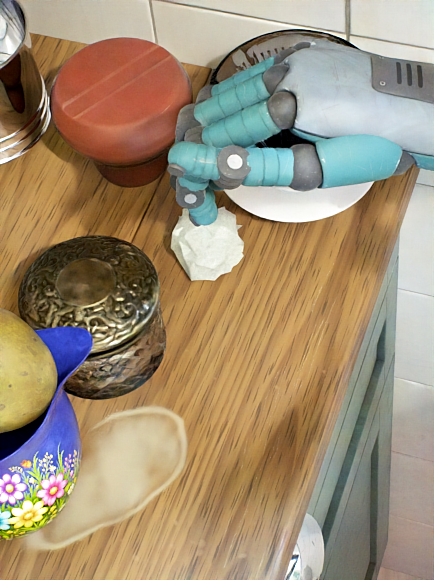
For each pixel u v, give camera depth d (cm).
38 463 78.3
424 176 110.6
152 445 88.9
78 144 95.0
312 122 64.3
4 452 89.1
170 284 96.2
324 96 64.4
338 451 110.9
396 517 161.6
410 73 66.2
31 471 78.2
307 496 87.2
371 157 64.7
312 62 66.0
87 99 95.3
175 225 99.2
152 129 94.0
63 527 86.1
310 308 94.1
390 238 97.5
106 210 100.5
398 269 121.9
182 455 88.4
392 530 164.6
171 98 94.6
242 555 84.1
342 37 101.1
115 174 99.6
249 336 93.2
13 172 103.3
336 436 108.1
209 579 83.4
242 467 87.5
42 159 103.9
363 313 93.9
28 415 75.8
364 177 65.3
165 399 90.9
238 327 93.7
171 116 94.6
